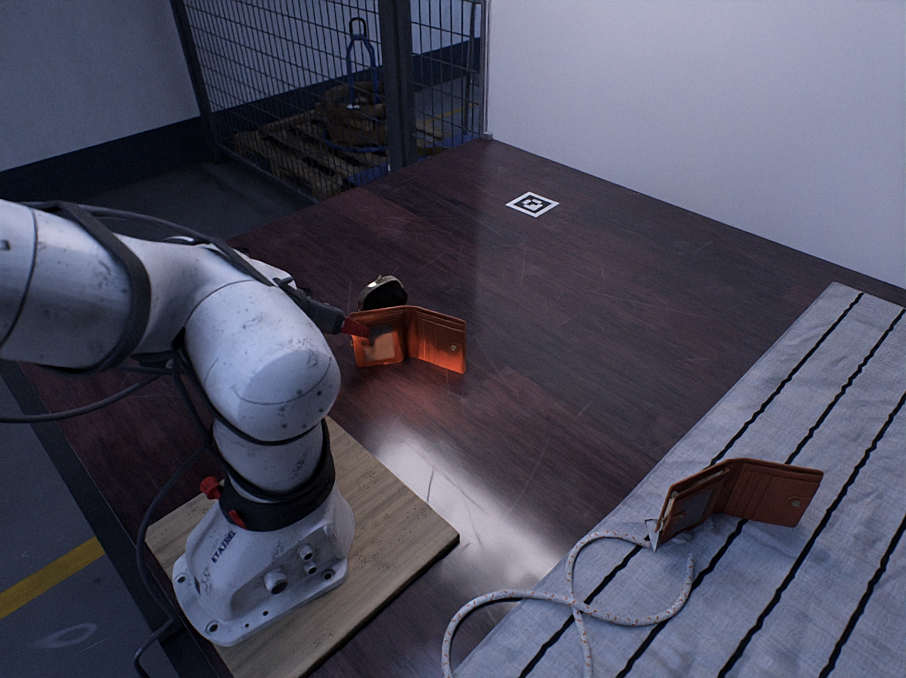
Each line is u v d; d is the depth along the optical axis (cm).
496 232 140.4
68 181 343.4
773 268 127.1
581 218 144.6
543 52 156.4
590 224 142.4
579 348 108.9
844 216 122.7
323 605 72.4
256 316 52.1
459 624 71.6
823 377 102.0
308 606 72.3
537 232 140.0
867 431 92.9
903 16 102.8
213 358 51.0
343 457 89.3
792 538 79.3
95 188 354.7
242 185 362.8
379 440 93.3
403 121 237.1
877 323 112.6
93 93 332.8
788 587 74.0
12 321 41.1
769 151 127.5
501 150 175.7
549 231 140.3
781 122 123.4
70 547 180.7
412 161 243.8
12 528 186.1
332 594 73.4
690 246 134.3
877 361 104.8
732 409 96.8
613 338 110.8
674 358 106.4
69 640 160.0
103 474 89.3
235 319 52.1
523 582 75.5
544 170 165.0
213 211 338.7
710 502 77.7
